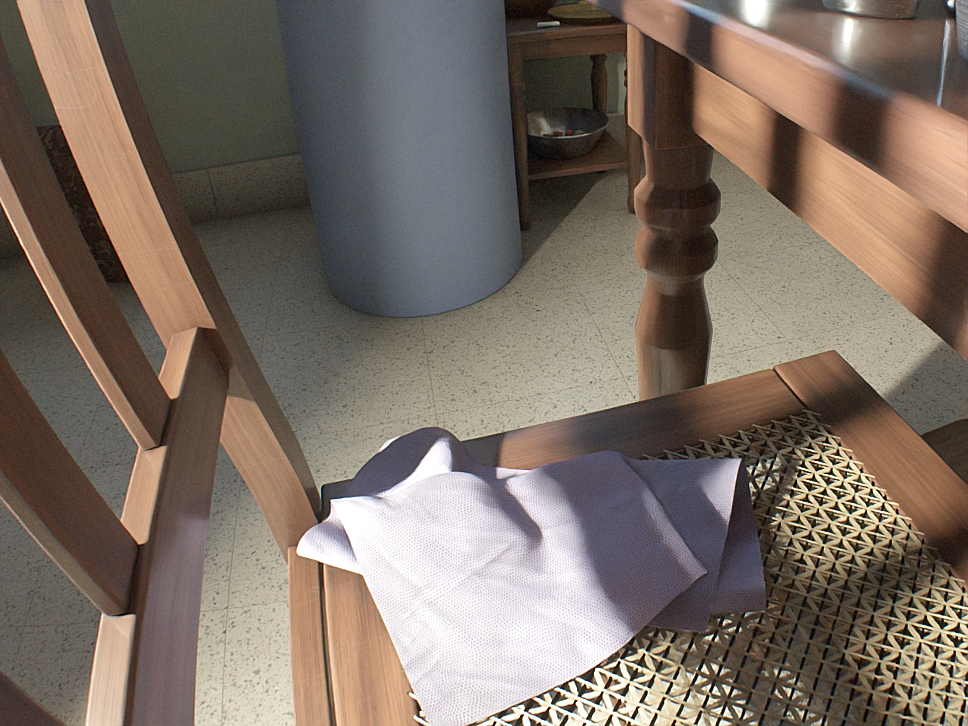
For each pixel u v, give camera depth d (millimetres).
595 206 1913
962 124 185
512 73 1588
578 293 1529
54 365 1224
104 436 1061
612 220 1839
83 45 255
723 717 310
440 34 1219
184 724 177
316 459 1067
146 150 296
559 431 499
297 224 1815
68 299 213
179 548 229
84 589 172
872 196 322
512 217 1541
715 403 528
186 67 1646
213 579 838
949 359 1314
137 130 289
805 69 250
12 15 1398
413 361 1308
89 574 171
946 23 320
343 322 1415
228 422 361
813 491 450
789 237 1761
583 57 2023
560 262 1646
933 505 432
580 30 1582
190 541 240
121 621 179
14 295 1453
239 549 891
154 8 1550
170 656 189
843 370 562
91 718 147
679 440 492
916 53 257
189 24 1603
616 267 1627
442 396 1221
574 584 372
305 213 1875
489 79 1348
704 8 332
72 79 259
